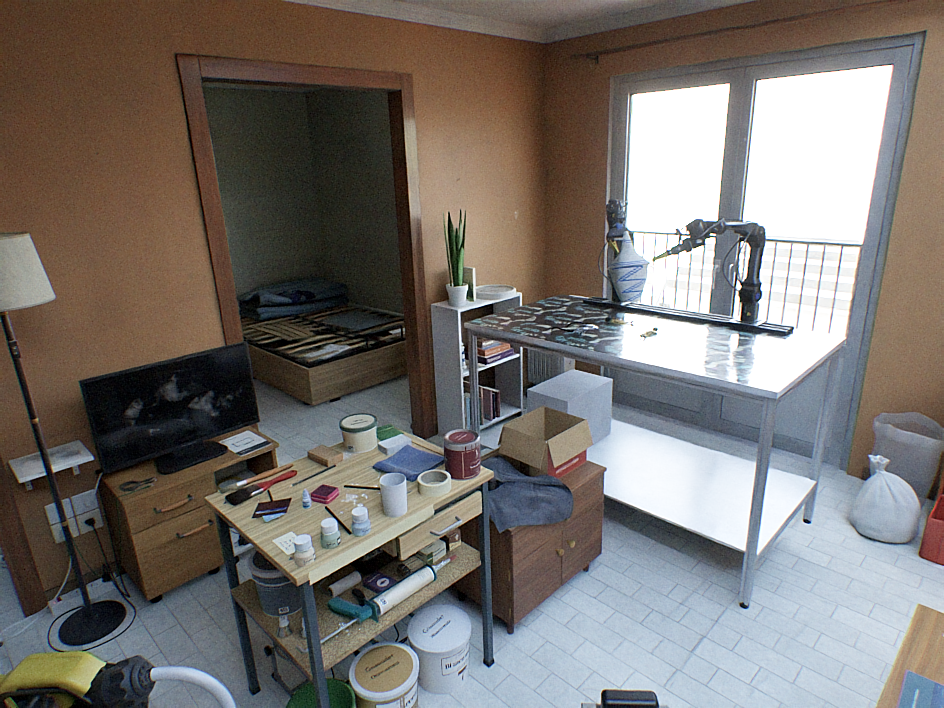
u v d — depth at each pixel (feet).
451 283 11.425
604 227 12.686
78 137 7.218
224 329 8.915
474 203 12.088
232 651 7.133
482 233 12.418
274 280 19.848
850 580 7.907
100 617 7.645
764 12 9.621
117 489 7.514
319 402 14.280
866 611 7.371
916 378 9.379
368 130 17.492
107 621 7.584
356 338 16.141
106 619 7.615
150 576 7.692
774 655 6.783
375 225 18.385
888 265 9.275
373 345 15.634
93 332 7.739
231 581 6.062
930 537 8.126
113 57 7.308
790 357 7.557
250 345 15.970
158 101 7.745
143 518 7.485
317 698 5.083
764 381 6.809
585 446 7.660
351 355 14.798
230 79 8.302
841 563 8.236
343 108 18.080
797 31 9.367
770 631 7.122
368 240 18.837
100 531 8.277
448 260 11.295
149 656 7.107
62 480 7.822
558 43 12.386
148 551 7.611
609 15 11.237
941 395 9.202
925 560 8.232
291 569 4.705
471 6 10.192
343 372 14.600
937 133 8.477
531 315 10.054
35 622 7.720
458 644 6.295
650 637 7.102
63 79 7.006
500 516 6.712
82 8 7.001
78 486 7.971
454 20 10.713
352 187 18.747
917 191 8.797
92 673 3.970
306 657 5.199
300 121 19.402
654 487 8.878
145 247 7.975
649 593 7.813
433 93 10.825
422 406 12.134
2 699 3.863
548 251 13.900
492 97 11.865
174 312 8.400
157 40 7.602
